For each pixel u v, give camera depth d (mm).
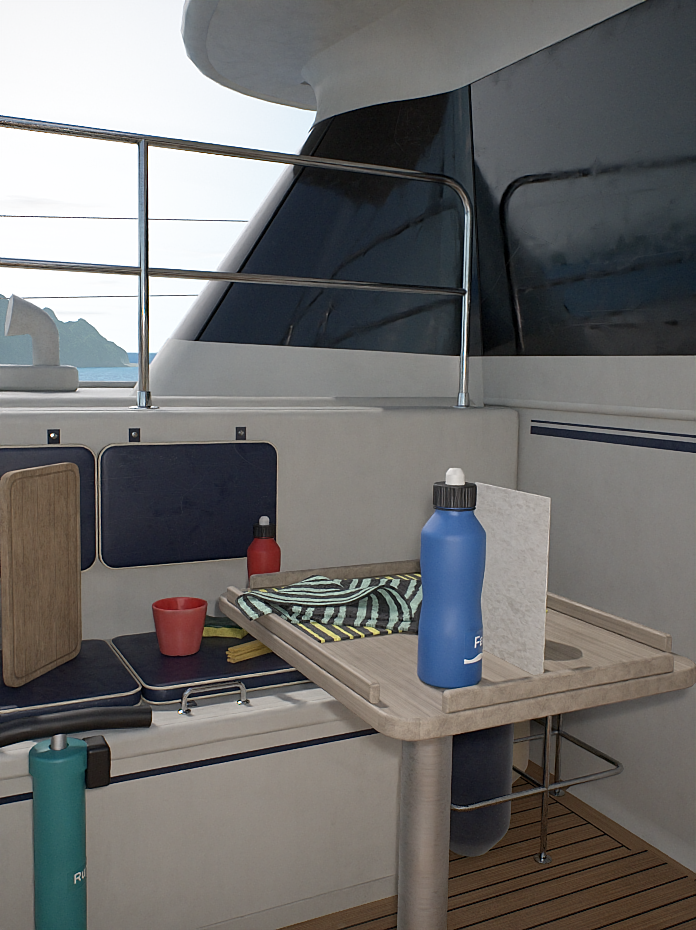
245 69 2910
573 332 2198
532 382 2358
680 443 1949
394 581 1414
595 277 2106
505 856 1962
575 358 2198
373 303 2580
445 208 2544
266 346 2560
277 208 2687
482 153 2427
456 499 984
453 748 1902
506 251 2390
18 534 1558
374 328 2580
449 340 2583
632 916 1746
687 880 1874
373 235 2582
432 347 2586
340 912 1750
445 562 981
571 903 1785
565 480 2287
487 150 2406
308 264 2588
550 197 2209
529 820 2121
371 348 2579
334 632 1191
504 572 1094
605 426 2153
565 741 2316
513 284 2382
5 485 1523
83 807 1289
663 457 1994
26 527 1579
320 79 2847
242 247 2699
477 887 1843
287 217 2655
